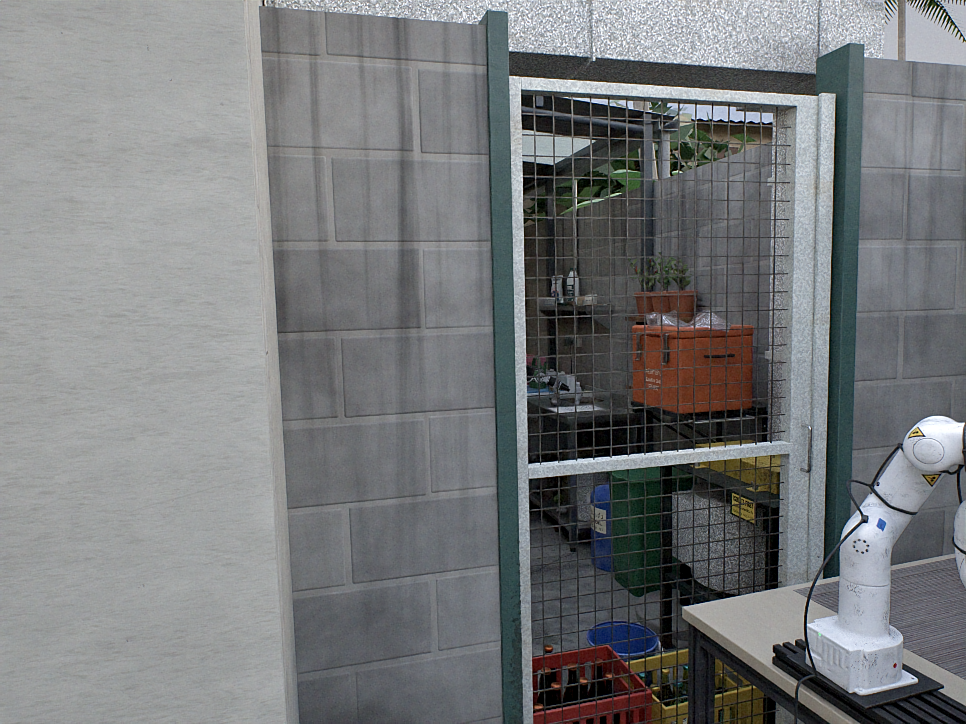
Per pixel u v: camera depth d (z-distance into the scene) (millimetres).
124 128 814
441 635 1693
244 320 870
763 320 2977
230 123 845
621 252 4229
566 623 3110
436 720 1710
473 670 1724
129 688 874
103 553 851
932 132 1949
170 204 835
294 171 1501
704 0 2124
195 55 827
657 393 2994
